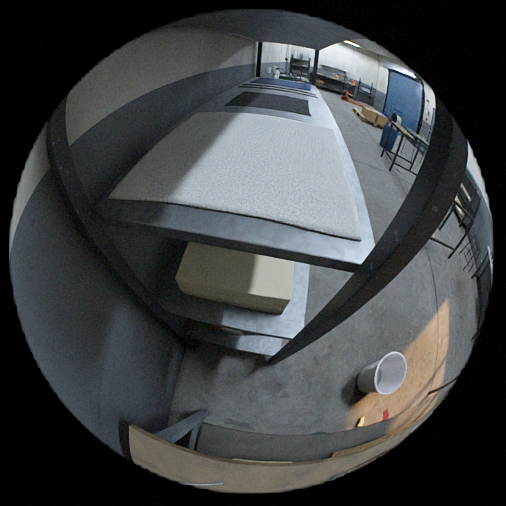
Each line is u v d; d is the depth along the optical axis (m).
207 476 0.171
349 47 3.928
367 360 1.092
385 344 1.146
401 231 0.167
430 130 2.775
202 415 0.747
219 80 0.735
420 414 0.496
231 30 0.419
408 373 0.970
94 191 0.322
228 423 0.868
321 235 0.290
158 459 0.182
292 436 0.671
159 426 0.690
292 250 0.274
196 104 0.639
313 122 0.564
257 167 0.370
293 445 0.631
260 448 0.626
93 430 0.152
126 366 0.500
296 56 5.614
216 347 1.152
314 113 0.636
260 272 0.631
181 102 0.534
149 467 0.130
